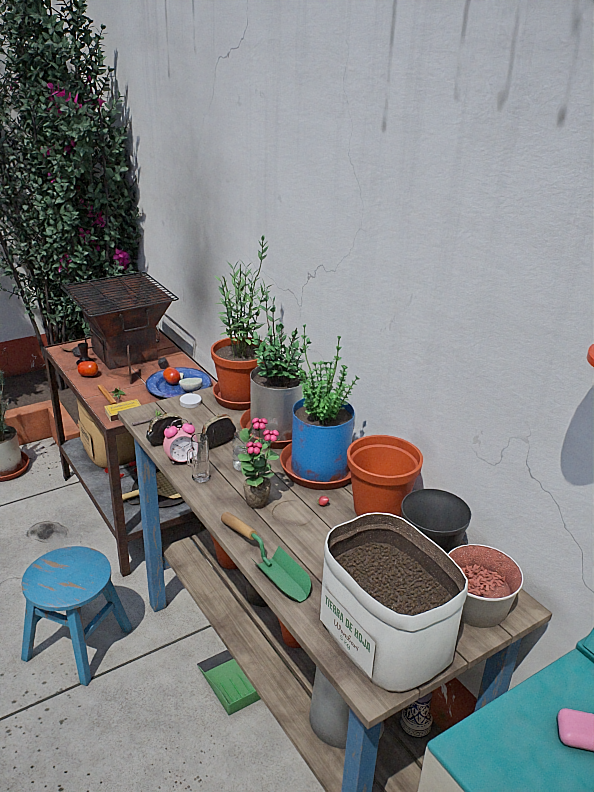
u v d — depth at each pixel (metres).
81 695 2.126
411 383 1.697
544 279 1.299
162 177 2.645
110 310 2.459
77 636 2.097
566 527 1.398
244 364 2.034
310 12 1.680
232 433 1.959
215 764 1.950
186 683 2.175
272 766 1.950
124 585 2.523
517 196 1.305
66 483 3.030
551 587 1.471
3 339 3.471
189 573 2.249
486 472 1.553
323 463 1.773
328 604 1.335
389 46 1.488
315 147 1.793
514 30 1.225
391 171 1.576
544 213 1.264
